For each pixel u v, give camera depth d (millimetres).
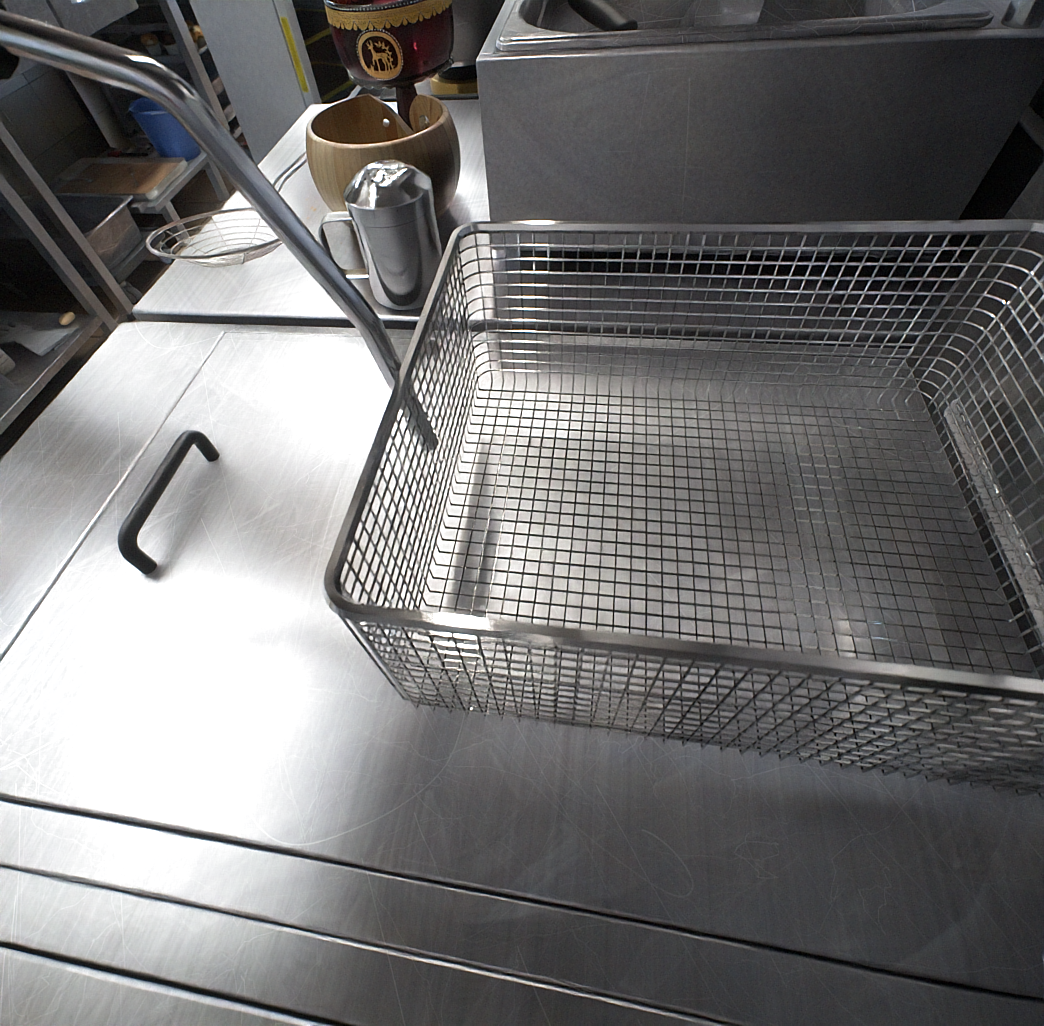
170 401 433
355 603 163
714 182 425
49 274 2104
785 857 228
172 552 343
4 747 281
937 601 286
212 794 260
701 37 367
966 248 258
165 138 2347
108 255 2052
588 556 318
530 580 312
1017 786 203
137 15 2705
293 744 270
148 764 270
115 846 253
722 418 339
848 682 149
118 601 326
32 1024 216
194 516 359
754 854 229
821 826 233
